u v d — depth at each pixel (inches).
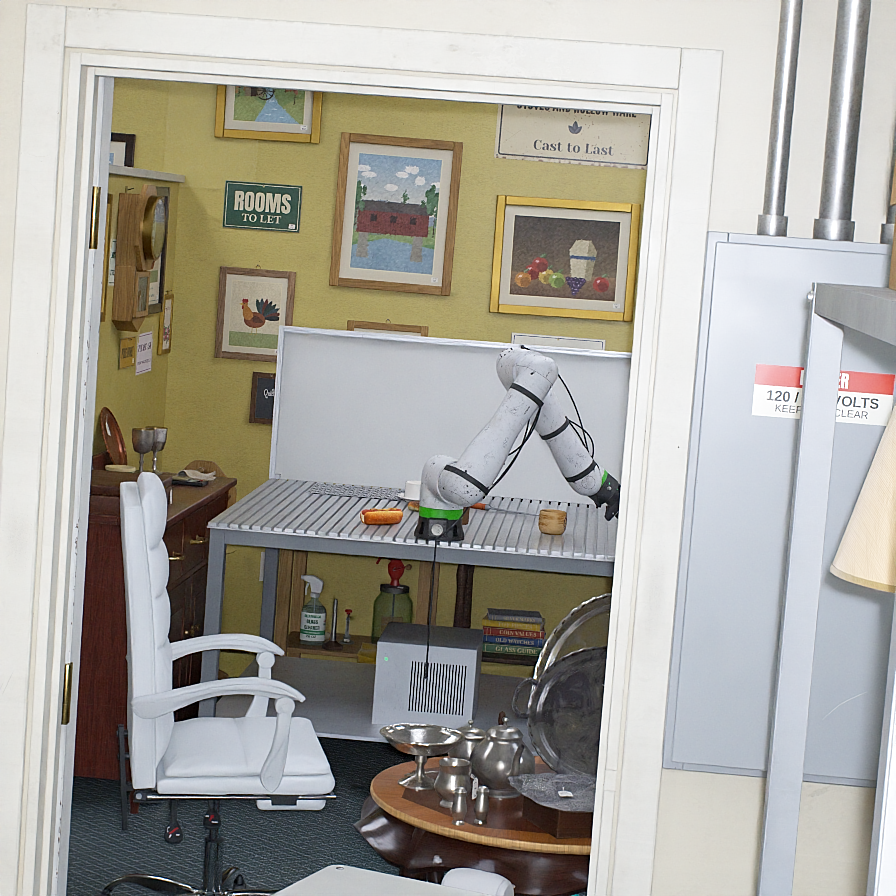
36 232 134.15
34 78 133.30
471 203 335.56
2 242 134.95
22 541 136.00
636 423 132.66
